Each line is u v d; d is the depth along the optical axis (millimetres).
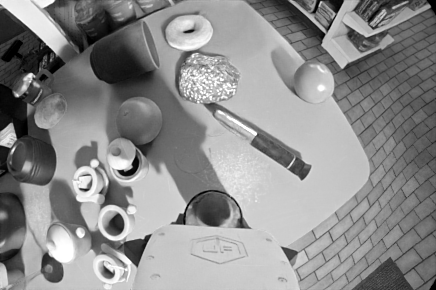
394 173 1080
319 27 1318
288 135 329
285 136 329
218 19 410
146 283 79
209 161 326
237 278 87
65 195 325
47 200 323
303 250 1027
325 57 1369
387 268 905
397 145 1133
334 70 1333
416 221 969
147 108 284
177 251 113
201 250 118
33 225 310
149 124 285
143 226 304
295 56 371
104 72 310
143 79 376
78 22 410
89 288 273
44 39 342
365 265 932
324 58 1366
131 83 376
